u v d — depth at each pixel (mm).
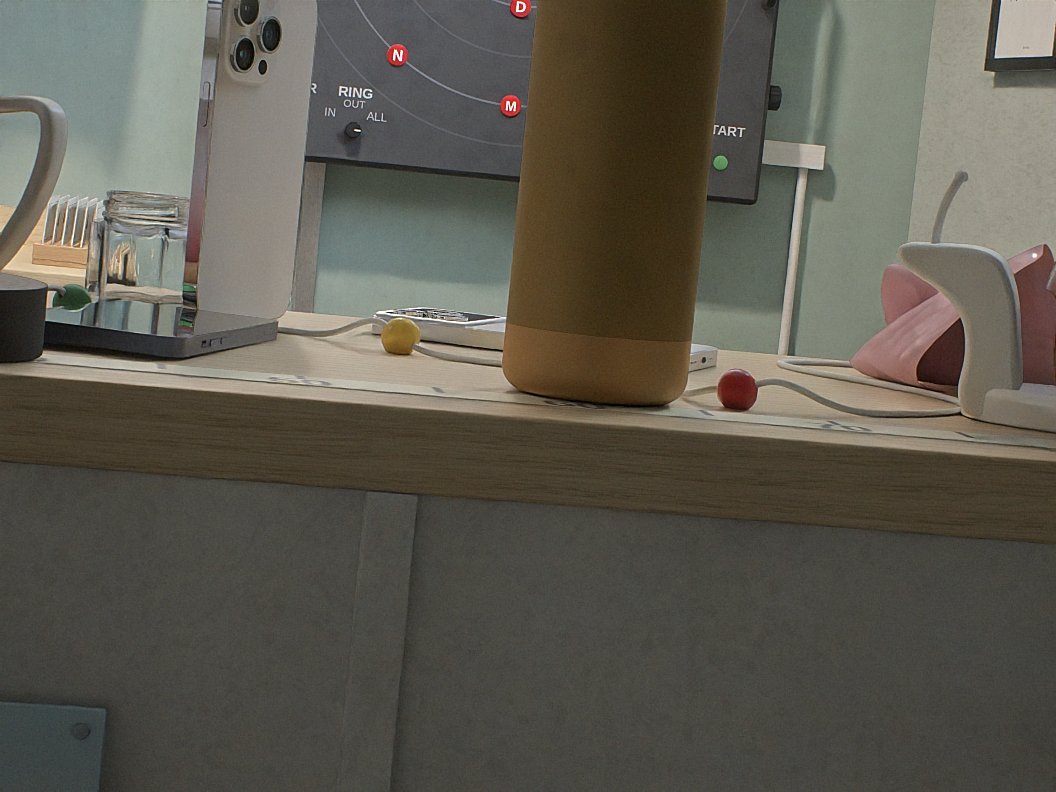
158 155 4362
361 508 918
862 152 4547
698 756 947
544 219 976
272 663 919
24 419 891
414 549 923
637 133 963
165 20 4340
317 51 4289
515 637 932
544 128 976
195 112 4364
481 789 936
